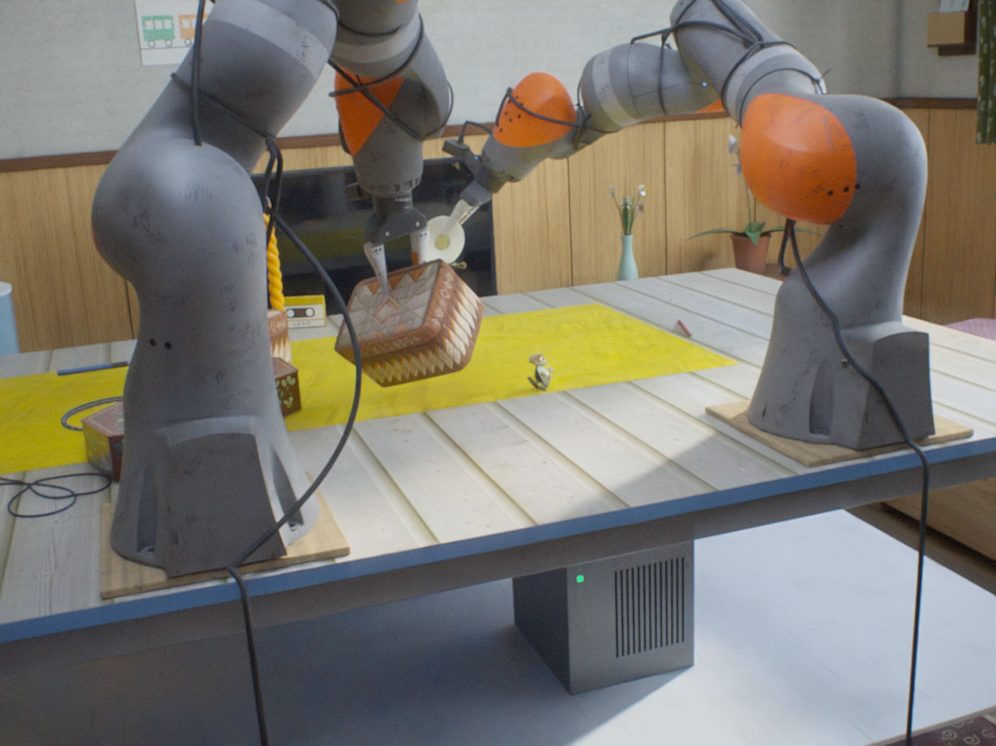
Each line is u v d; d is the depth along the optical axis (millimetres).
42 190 2732
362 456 1513
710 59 1640
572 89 3142
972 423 1509
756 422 1508
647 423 1588
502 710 1729
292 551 1190
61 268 2791
